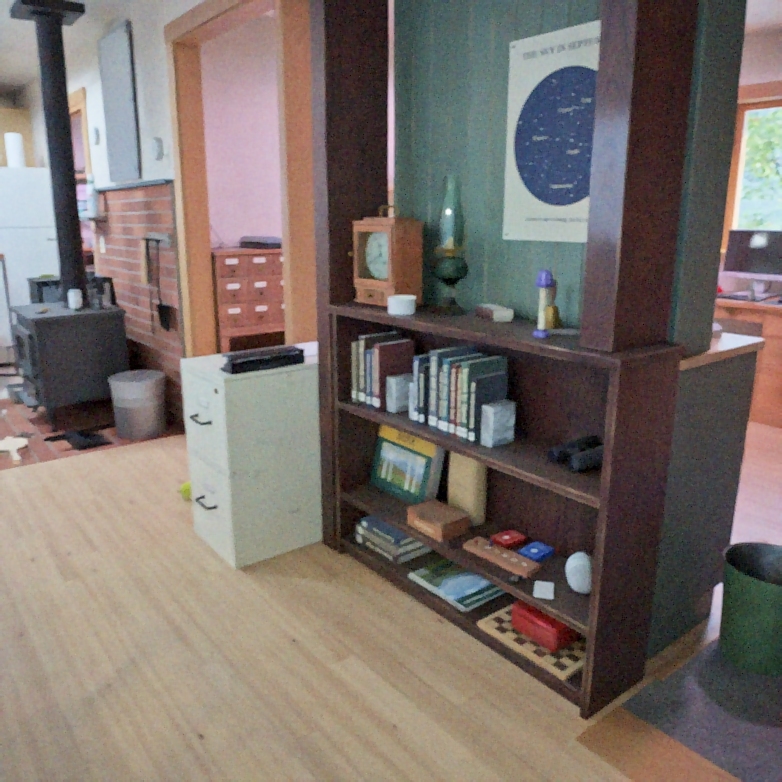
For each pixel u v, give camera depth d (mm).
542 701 1773
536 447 1927
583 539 1945
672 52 1436
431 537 2132
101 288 4019
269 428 2416
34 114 6006
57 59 3799
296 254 2785
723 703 1755
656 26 1384
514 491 2135
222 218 4122
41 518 2848
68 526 2776
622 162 1414
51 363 3890
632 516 1634
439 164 2236
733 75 1609
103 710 1733
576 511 1950
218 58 3910
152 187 3841
